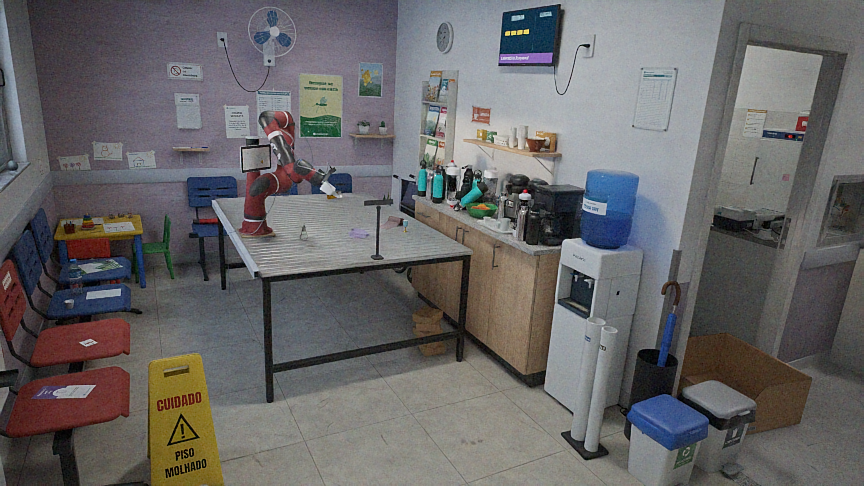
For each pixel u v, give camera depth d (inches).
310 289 186.75
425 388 130.30
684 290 116.09
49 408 86.57
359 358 142.49
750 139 285.70
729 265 152.42
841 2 114.70
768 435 119.87
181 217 201.12
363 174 229.68
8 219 119.32
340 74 214.35
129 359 135.35
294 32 202.21
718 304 156.37
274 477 98.60
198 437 93.39
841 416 128.96
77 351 104.17
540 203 126.08
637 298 121.92
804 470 109.06
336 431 112.48
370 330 158.82
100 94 179.30
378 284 195.06
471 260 148.05
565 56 135.92
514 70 154.57
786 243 133.92
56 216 182.66
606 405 124.73
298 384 128.80
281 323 159.90
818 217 133.64
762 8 103.66
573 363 120.78
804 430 122.51
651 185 116.06
